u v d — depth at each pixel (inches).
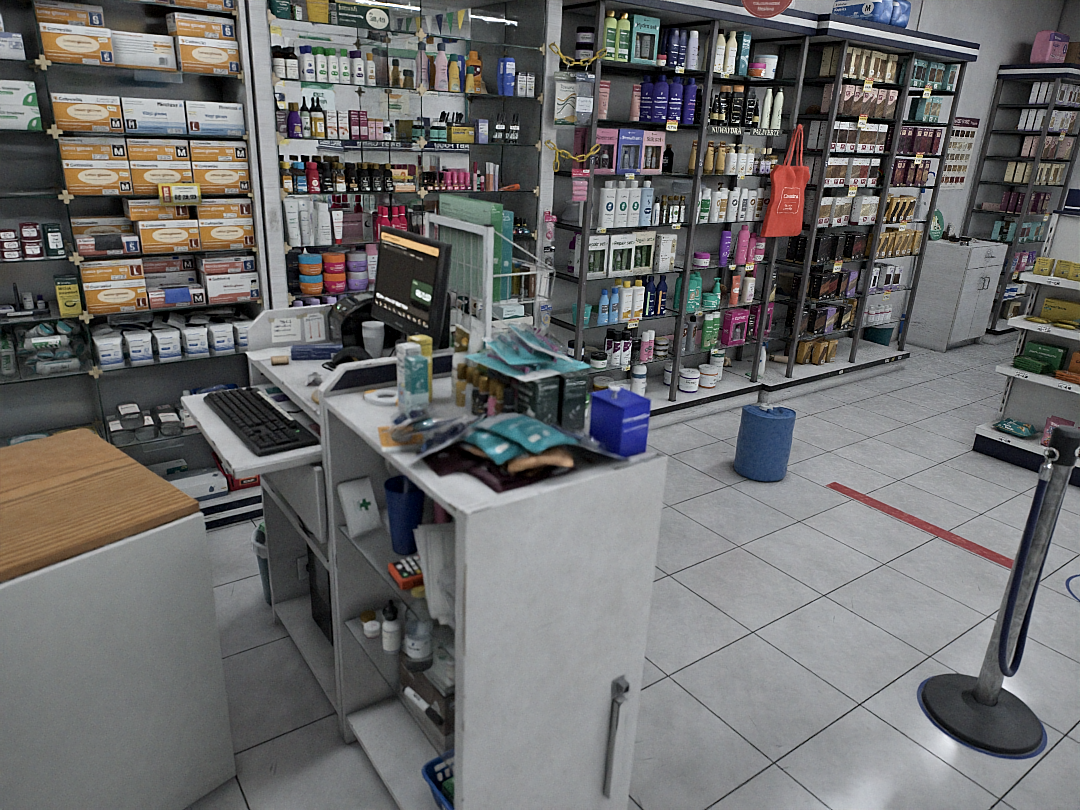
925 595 111.39
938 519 134.20
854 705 89.01
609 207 145.05
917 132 194.14
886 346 226.62
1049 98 231.26
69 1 99.42
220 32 100.97
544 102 131.37
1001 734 83.94
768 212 168.29
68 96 93.17
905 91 183.88
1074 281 145.15
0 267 103.96
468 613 50.13
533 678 56.12
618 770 65.35
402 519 64.88
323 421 67.89
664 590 109.63
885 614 106.46
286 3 104.27
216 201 106.94
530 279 79.58
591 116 134.99
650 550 59.63
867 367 209.75
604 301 151.90
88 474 69.40
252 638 95.58
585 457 56.99
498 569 50.49
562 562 54.01
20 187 102.51
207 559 66.69
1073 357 151.26
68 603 58.10
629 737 66.25
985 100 240.88
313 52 110.47
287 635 96.44
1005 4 230.49
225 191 107.03
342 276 121.17
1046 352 155.04
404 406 63.90
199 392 119.30
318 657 88.13
